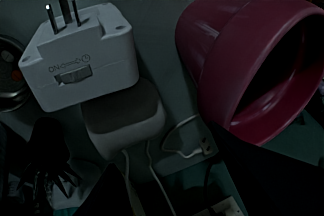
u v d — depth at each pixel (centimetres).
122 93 16.9
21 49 12.0
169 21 18.3
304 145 47.1
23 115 18.3
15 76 14.3
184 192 41.2
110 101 16.5
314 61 13.9
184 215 37.0
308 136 49.3
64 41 7.6
